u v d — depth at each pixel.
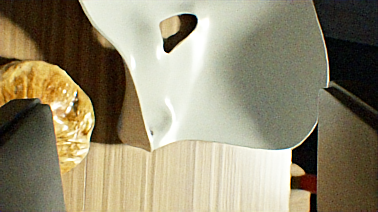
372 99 0.080
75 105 0.226
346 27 1.577
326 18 1.516
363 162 0.074
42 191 0.090
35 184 0.086
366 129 0.072
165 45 0.269
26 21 0.223
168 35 0.270
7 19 0.218
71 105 0.225
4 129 0.078
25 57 0.223
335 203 0.090
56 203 0.098
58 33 0.232
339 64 1.554
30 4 0.224
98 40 0.245
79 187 0.241
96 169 0.246
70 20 0.236
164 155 0.271
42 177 0.090
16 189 0.077
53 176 0.097
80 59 0.239
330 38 1.526
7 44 0.218
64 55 0.234
